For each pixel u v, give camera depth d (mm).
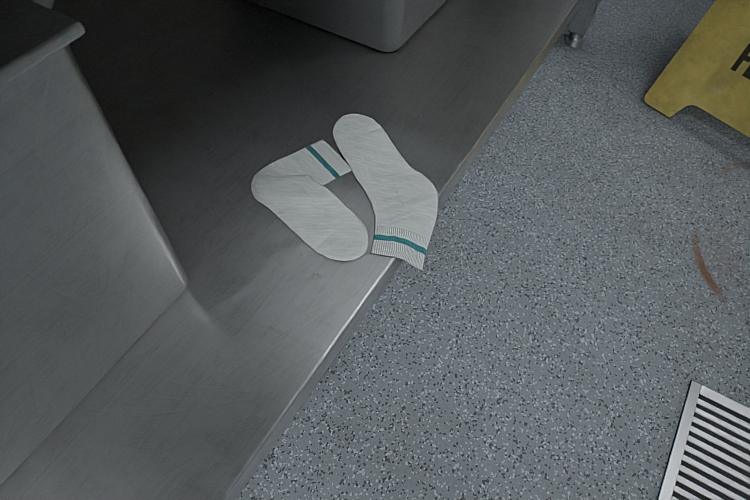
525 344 694
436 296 733
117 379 453
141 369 459
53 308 369
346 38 735
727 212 826
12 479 407
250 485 592
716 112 887
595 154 894
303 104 656
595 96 979
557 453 616
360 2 668
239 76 685
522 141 909
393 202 565
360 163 597
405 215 554
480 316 717
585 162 883
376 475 600
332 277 514
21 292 340
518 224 807
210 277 512
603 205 830
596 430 632
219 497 402
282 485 593
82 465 413
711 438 625
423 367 674
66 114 312
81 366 420
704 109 899
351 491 590
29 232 325
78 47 717
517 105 961
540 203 831
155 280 454
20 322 349
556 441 624
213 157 603
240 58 707
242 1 784
